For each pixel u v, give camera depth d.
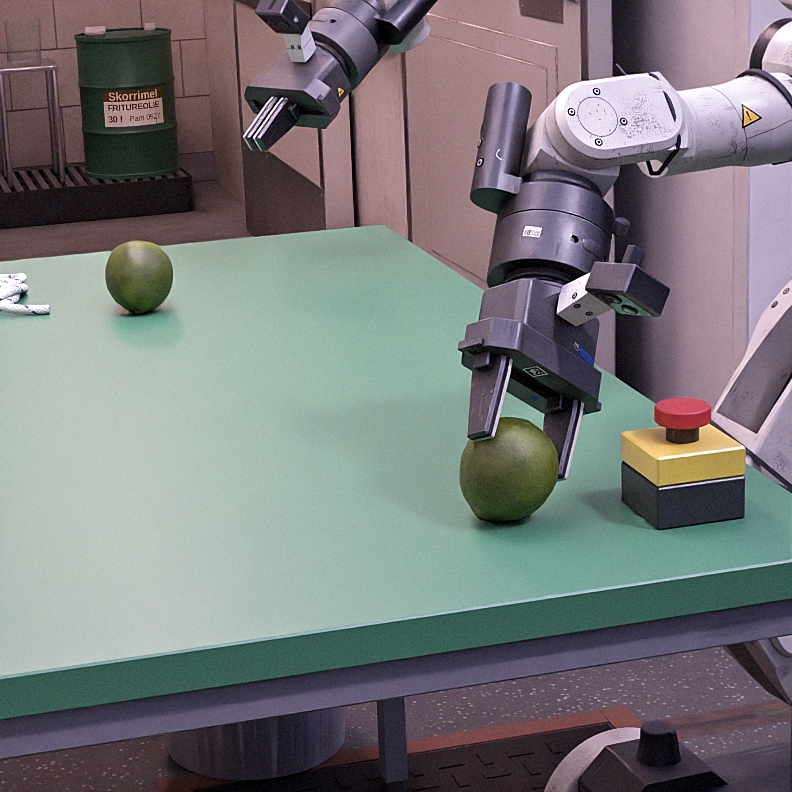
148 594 1.350
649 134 1.521
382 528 1.456
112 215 6.593
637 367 3.624
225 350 1.954
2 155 6.733
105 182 6.583
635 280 1.418
